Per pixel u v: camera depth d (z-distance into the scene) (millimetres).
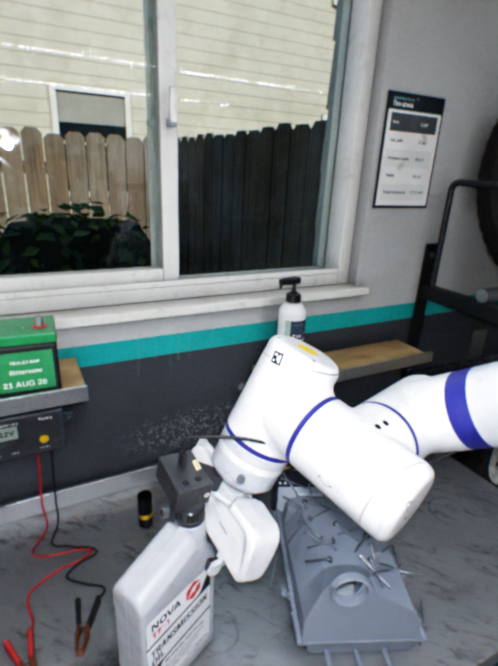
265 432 542
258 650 678
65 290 833
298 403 524
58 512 899
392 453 469
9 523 888
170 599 563
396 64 966
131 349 902
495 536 916
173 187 871
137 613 526
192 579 594
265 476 563
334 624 635
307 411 514
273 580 794
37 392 708
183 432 1032
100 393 903
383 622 640
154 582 542
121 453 973
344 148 1047
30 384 698
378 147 1017
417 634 654
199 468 555
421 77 1008
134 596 530
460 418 511
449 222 1209
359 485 460
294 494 896
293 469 1089
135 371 923
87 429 916
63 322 800
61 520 902
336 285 1122
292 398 529
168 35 778
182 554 569
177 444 1035
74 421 898
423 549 876
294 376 526
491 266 1360
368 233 1089
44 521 898
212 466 591
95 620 710
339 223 1097
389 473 453
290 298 954
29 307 814
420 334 1302
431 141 1078
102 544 851
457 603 768
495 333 1493
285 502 902
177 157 855
